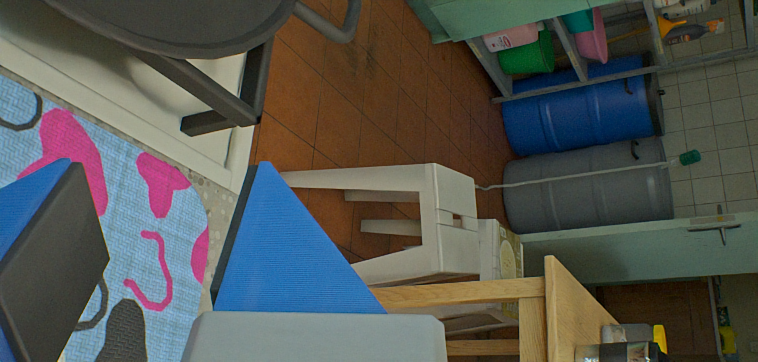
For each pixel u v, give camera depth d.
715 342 4.767
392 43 2.584
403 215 2.454
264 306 0.082
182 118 0.315
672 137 3.711
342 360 0.070
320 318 0.075
